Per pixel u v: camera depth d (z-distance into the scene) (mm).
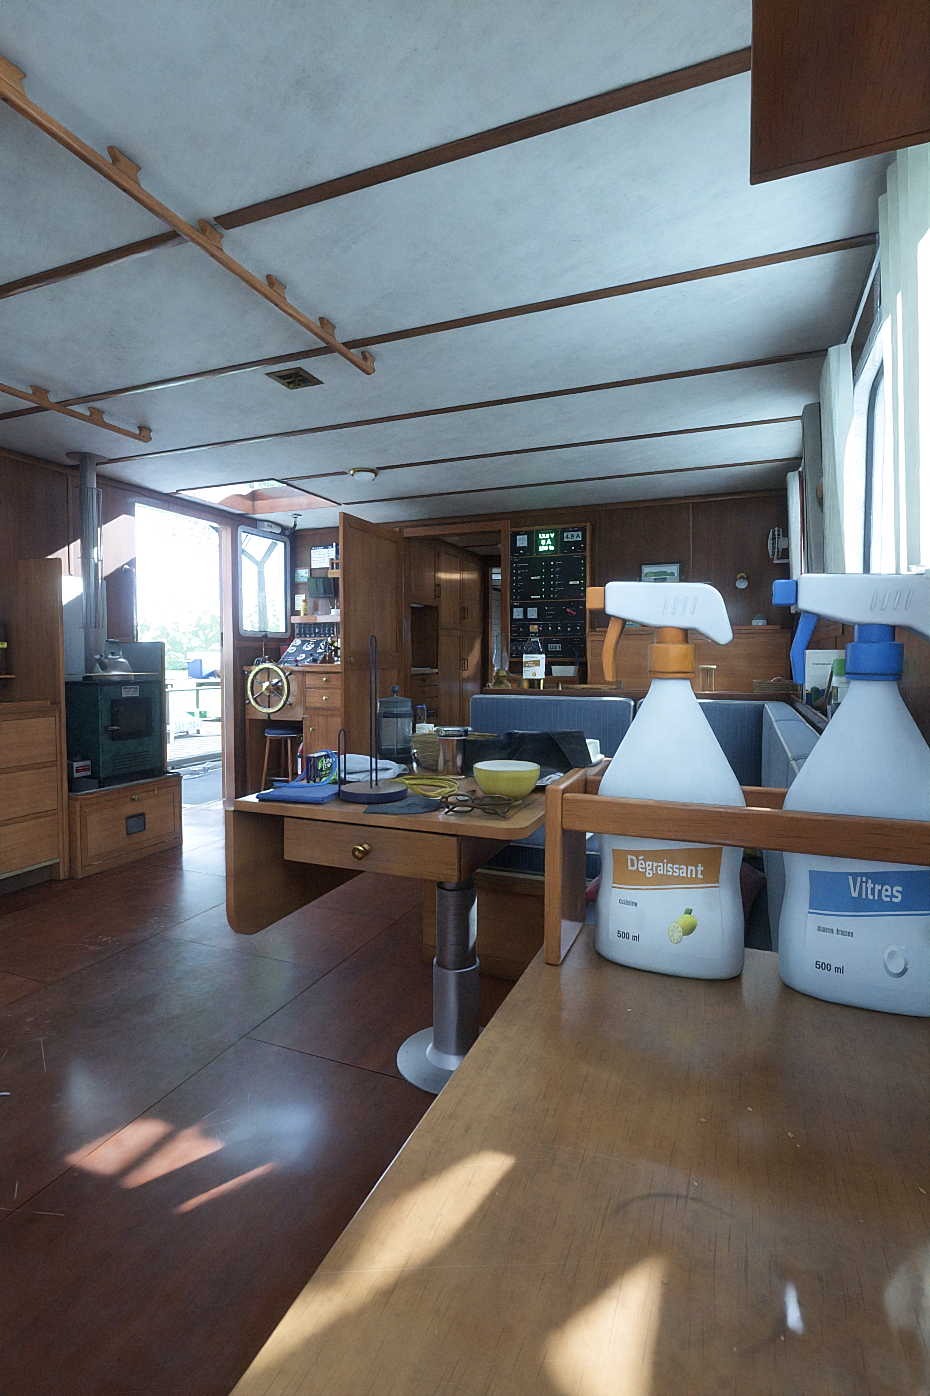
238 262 1719
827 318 1999
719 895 440
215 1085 1594
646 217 1542
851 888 406
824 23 338
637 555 4330
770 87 376
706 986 435
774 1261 237
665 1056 359
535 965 465
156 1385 937
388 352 2225
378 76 1168
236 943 2386
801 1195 266
